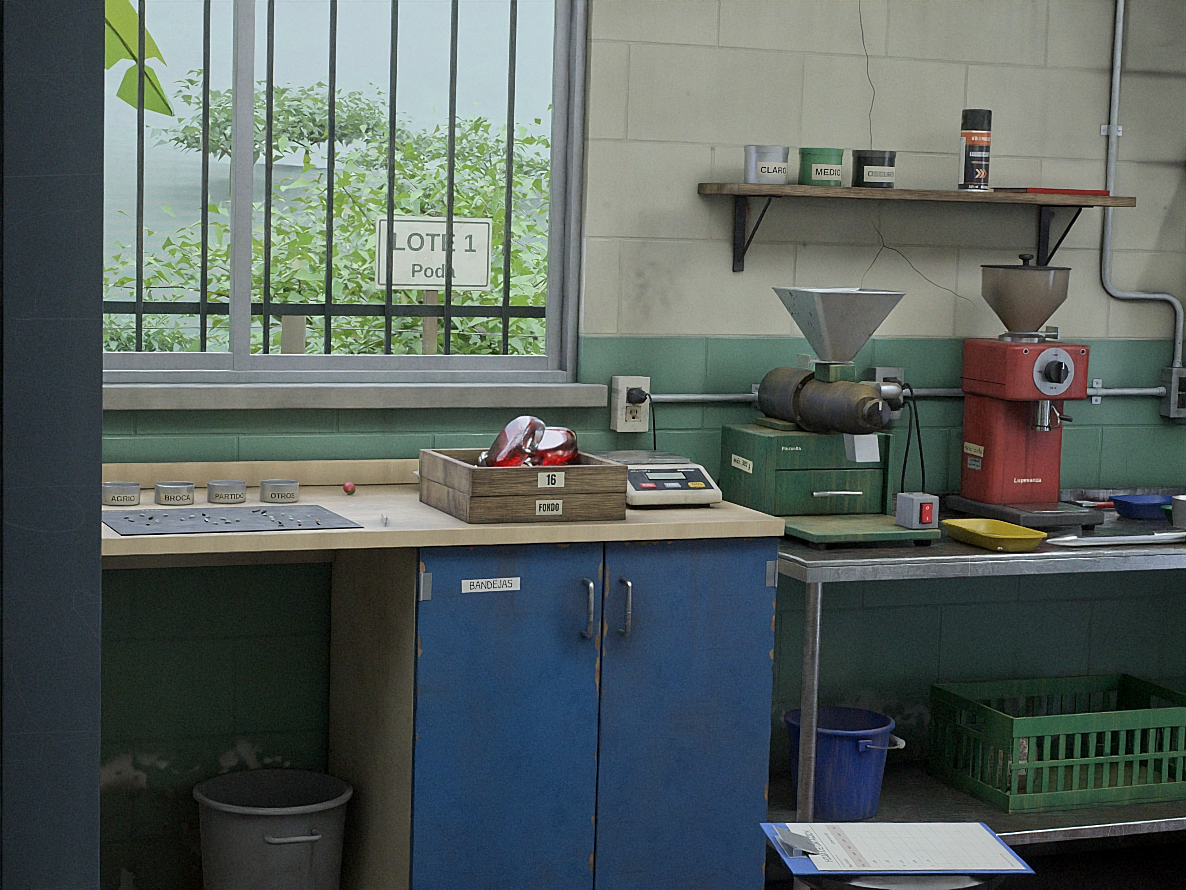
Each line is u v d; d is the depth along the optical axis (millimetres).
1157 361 5055
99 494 781
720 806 4096
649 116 4531
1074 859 5066
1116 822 4434
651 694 4019
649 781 4037
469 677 3885
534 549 3903
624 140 4517
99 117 766
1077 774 4516
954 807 4510
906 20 4722
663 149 4551
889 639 4878
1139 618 5116
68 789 788
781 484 4412
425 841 3889
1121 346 5014
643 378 4544
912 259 4792
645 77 4518
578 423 4549
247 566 4327
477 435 4472
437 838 3897
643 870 4053
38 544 775
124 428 4209
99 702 789
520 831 3954
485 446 4481
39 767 784
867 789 4379
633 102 4515
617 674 3989
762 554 4070
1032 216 4891
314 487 4311
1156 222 5012
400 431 4411
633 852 4041
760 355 4684
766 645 4094
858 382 4778
